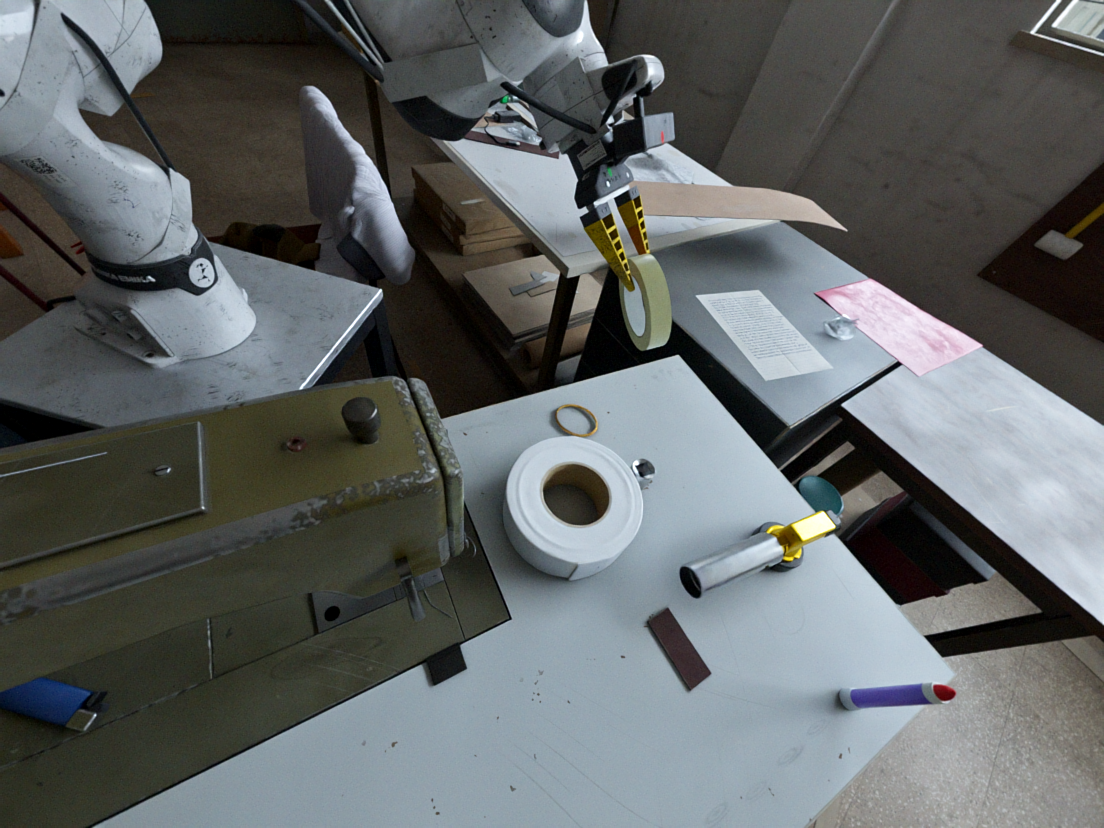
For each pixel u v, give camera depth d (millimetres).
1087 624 545
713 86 2043
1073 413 808
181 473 195
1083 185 1345
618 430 590
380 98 3120
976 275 1623
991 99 1426
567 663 404
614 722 382
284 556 216
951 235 1646
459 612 415
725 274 904
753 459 600
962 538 647
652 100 2298
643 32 2177
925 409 738
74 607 172
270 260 738
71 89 372
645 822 344
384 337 805
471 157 1036
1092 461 729
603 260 857
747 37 1857
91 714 319
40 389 521
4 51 324
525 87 417
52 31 347
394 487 220
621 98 385
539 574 451
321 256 1176
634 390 644
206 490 195
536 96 407
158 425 212
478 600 424
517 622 418
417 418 253
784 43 1666
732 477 574
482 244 1713
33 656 186
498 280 1524
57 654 193
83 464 189
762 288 894
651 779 361
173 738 327
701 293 842
